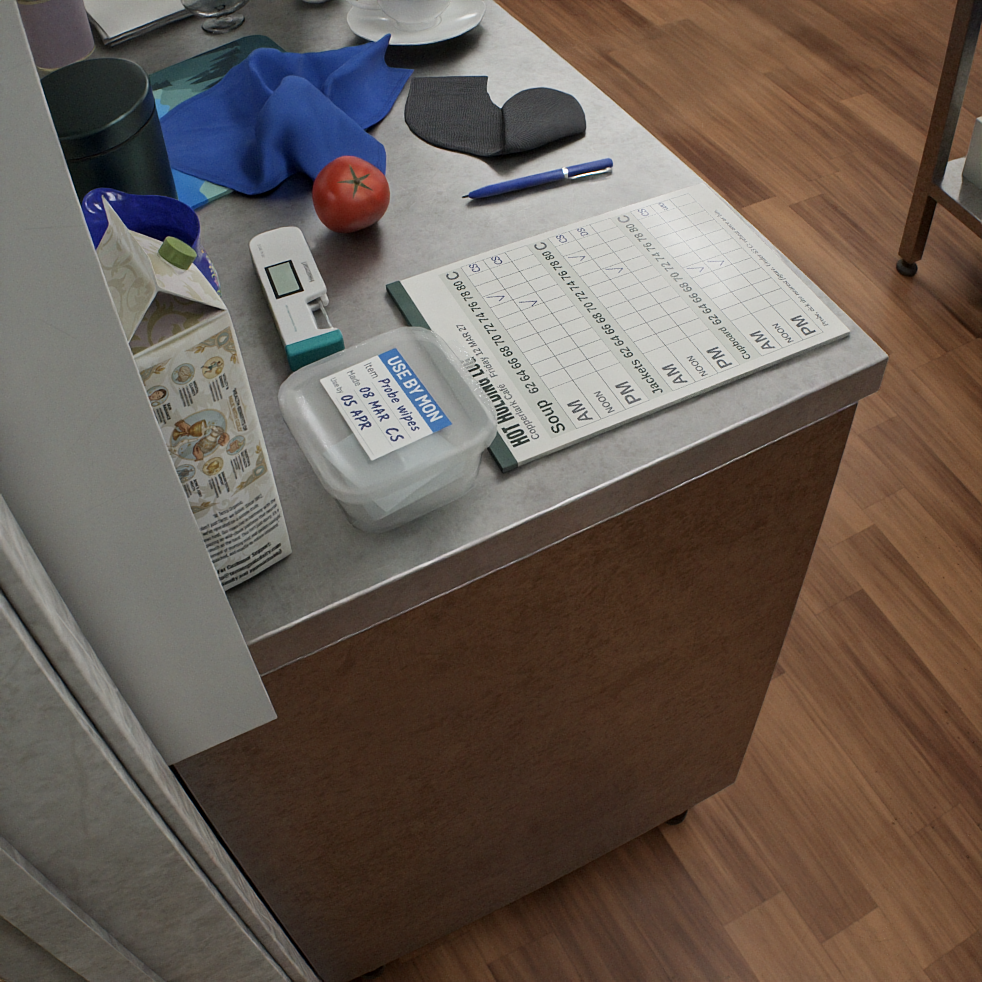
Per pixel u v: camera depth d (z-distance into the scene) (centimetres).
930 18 294.2
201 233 95.0
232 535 67.7
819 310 85.6
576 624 88.1
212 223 95.8
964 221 199.1
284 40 116.1
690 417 79.6
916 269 222.0
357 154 99.6
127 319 54.6
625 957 140.9
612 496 77.4
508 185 96.0
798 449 86.0
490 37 114.3
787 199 238.9
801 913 143.2
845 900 143.9
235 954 72.8
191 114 106.5
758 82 270.0
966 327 212.7
